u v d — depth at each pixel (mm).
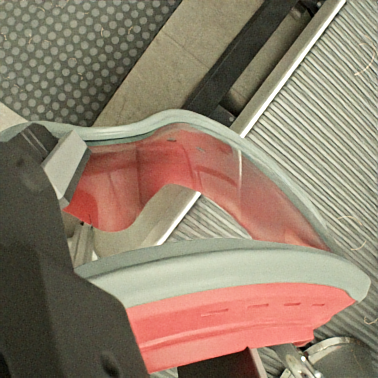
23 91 994
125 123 1071
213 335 97
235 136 146
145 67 1052
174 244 85
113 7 997
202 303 87
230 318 95
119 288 78
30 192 50
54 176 64
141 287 79
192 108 1017
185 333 91
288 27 1105
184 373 108
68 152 78
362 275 119
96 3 987
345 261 111
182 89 1082
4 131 117
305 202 154
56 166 67
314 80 267
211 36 1069
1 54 964
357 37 267
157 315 84
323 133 276
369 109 279
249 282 89
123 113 1065
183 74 1075
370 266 306
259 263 90
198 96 1014
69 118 1031
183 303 85
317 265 101
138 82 1057
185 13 1044
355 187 289
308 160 277
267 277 92
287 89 265
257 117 267
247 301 93
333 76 269
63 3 970
